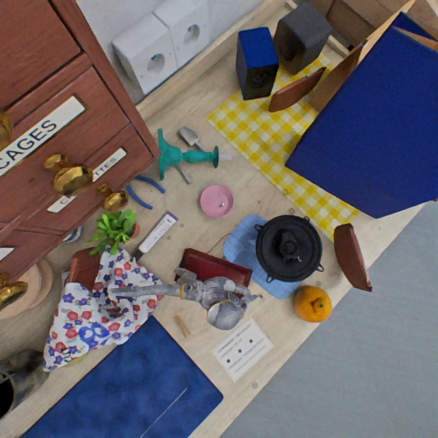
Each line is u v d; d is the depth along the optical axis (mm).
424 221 1425
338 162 433
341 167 440
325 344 1298
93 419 442
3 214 206
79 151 215
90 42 153
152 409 448
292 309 491
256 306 490
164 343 466
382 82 282
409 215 532
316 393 1258
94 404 446
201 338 477
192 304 486
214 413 457
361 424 1243
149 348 464
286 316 489
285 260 460
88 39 150
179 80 522
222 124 548
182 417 447
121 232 433
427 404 1269
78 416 442
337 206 527
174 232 507
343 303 1335
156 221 509
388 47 251
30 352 448
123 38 367
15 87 141
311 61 554
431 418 1259
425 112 288
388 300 1346
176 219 509
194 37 437
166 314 481
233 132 545
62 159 202
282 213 522
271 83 517
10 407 373
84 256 418
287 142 547
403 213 532
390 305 1342
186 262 482
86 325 407
